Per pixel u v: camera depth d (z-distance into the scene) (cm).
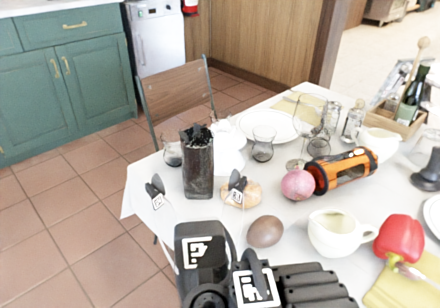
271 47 273.2
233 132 73.3
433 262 55.8
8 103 176.3
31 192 176.9
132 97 233.3
